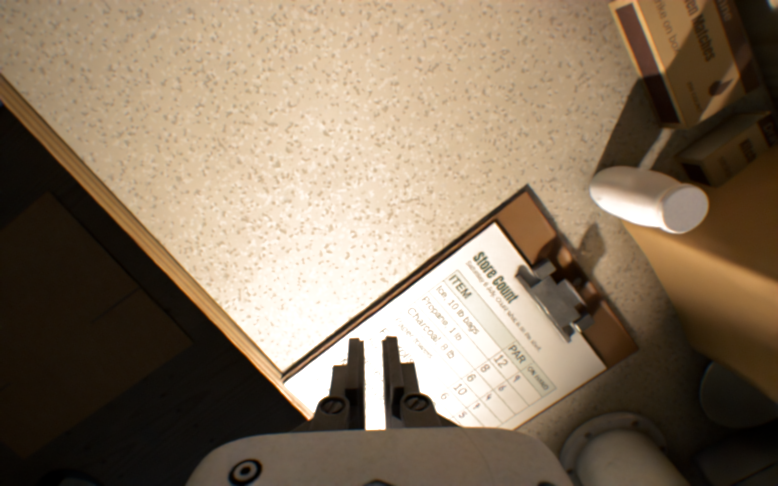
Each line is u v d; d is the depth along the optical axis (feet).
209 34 1.130
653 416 1.585
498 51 1.165
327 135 1.224
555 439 1.606
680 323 1.460
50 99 1.169
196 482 0.341
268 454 0.363
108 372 4.846
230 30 1.129
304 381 1.470
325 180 1.266
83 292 4.518
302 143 1.229
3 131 3.991
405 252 1.346
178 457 5.289
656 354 1.498
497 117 1.222
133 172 1.240
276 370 1.472
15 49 1.126
